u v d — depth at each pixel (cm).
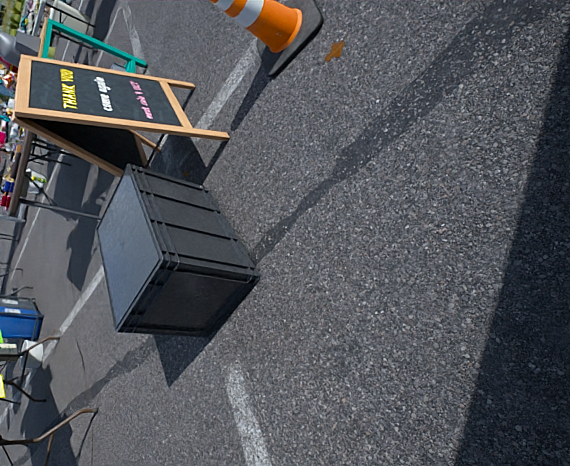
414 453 82.0
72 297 336.5
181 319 140.7
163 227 130.1
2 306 435.3
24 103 143.3
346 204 108.6
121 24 366.0
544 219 70.7
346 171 110.7
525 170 74.5
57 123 161.7
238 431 128.9
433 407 80.5
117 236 151.1
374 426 90.3
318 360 107.0
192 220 144.5
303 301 115.4
